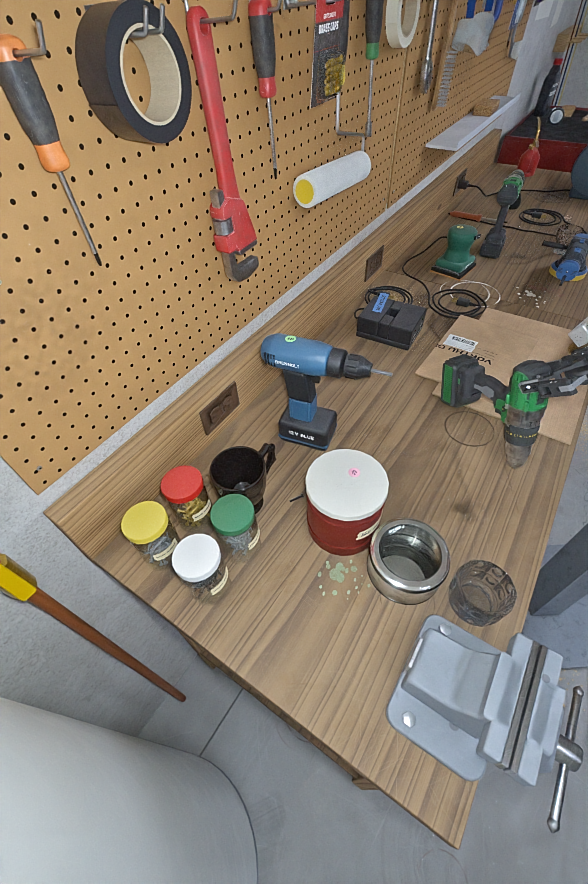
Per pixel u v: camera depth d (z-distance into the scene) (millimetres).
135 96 495
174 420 766
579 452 1956
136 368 665
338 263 1131
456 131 1347
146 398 710
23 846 280
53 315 518
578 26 2277
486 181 1828
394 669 600
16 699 776
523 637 506
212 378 838
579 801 1166
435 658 542
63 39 416
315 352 703
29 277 477
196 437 846
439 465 833
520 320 1134
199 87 544
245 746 1276
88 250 522
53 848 308
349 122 887
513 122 2183
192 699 1363
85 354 577
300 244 917
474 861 1098
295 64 690
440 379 985
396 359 1056
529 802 1168
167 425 758
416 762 530
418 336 1116
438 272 1324
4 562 561
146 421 767
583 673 1367
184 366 758
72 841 334
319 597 671
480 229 1522
